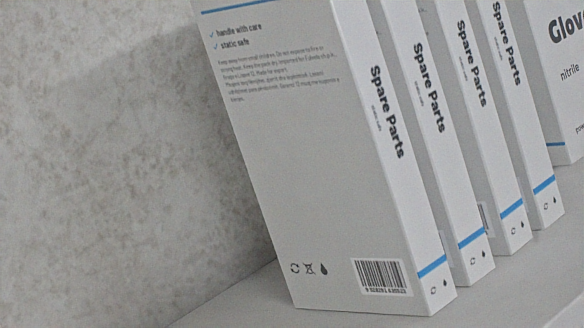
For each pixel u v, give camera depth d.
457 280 0.647
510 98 0.670
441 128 0.633
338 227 0.643
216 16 0.645
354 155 0.615
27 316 0.673
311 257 0.667
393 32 0.614
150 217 0.730
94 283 0.702
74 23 0.702
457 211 0.638
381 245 0.626
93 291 0.702
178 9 0.750
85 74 0.705
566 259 0.636
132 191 0.722
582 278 0.607
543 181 0.686
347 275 0.652
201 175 0.756
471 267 0.644
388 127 0.608
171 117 0.743
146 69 0.733
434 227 0.626
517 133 0.673
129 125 0.723
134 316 0.719
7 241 0.667
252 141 0.663
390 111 0.609
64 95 0.695
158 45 0.739
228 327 0.698
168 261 0.737
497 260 0.666
